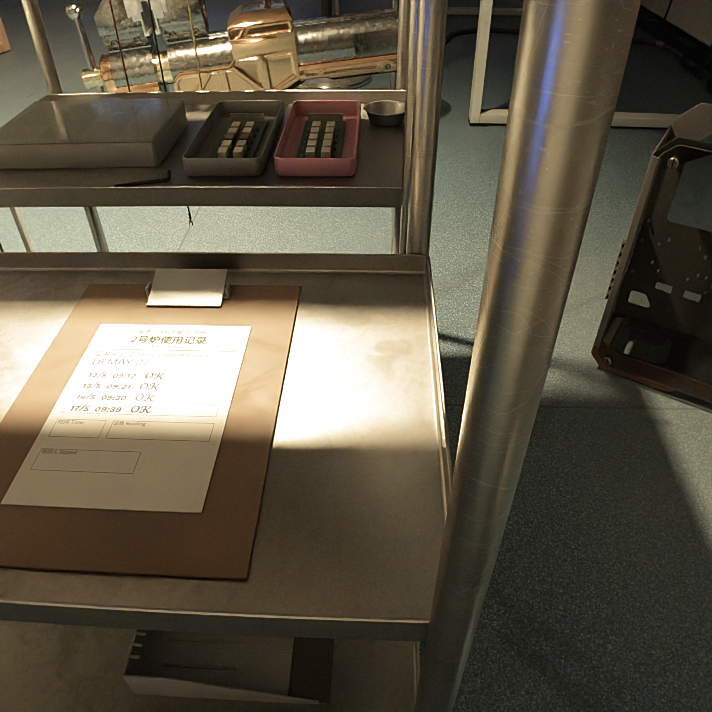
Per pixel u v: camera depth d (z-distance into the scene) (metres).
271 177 0.816
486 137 2.244
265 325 0.579
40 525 0.411
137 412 0.492
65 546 0.398
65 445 0.465
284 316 0.590
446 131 2.292
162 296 0.611
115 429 0.478
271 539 0.406
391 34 2.044
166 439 0.470
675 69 2.966
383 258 0.641
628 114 2.309
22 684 0.648
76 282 0.646
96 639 0.689
